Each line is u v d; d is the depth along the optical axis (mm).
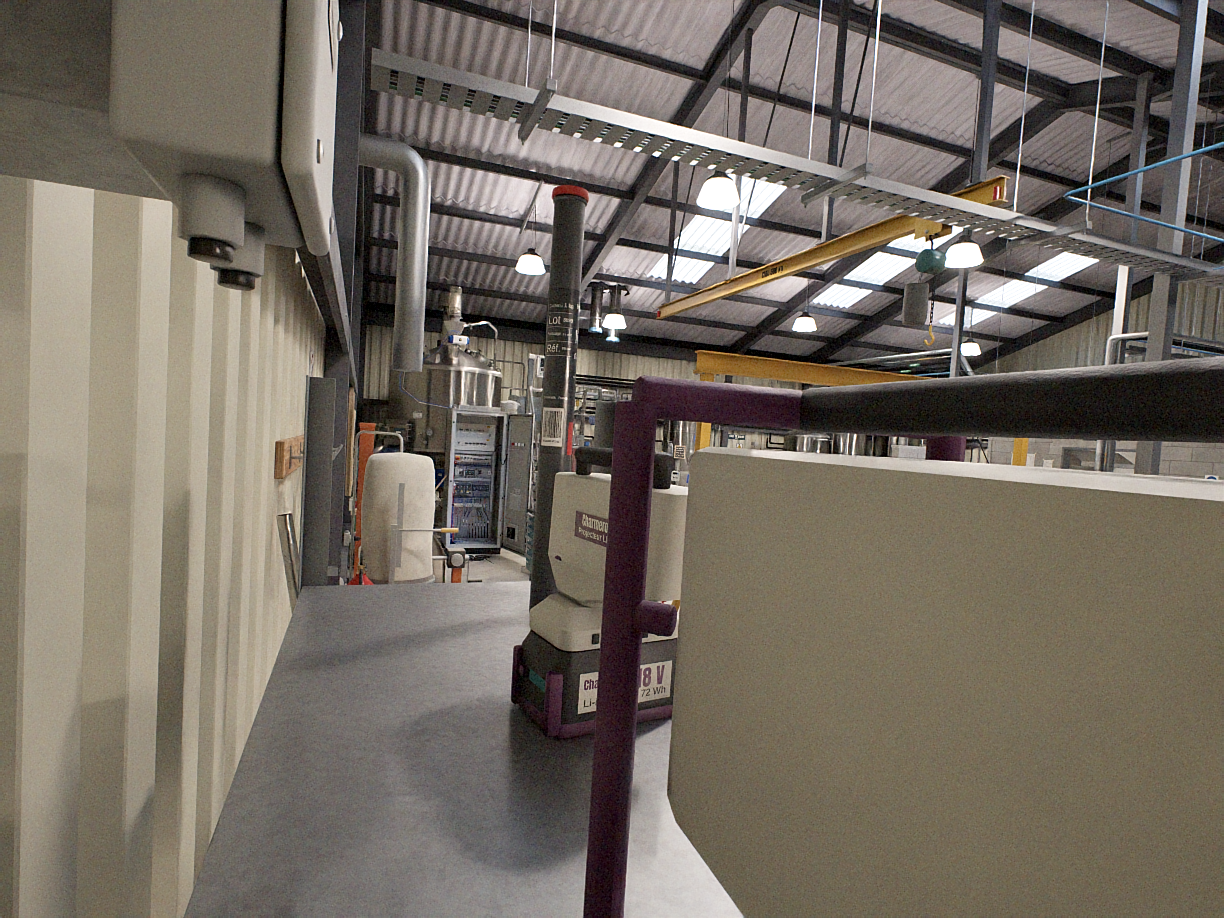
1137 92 7281
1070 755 95
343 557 6165
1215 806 78
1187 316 13195
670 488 482
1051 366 15796
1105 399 146
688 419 244
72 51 191
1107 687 91
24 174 254
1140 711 87
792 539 162
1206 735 80
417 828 360
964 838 111
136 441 577
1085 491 96
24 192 378
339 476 3240
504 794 399
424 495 3537
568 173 9810
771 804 165
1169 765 83
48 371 410
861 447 16333
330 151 281
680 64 7930
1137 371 142
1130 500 90
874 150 9669
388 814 371
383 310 13273
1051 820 97
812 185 3308
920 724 121
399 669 590
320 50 211
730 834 183
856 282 13243
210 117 196
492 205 10420
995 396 172
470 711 512
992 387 174
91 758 565
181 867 808
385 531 3449
